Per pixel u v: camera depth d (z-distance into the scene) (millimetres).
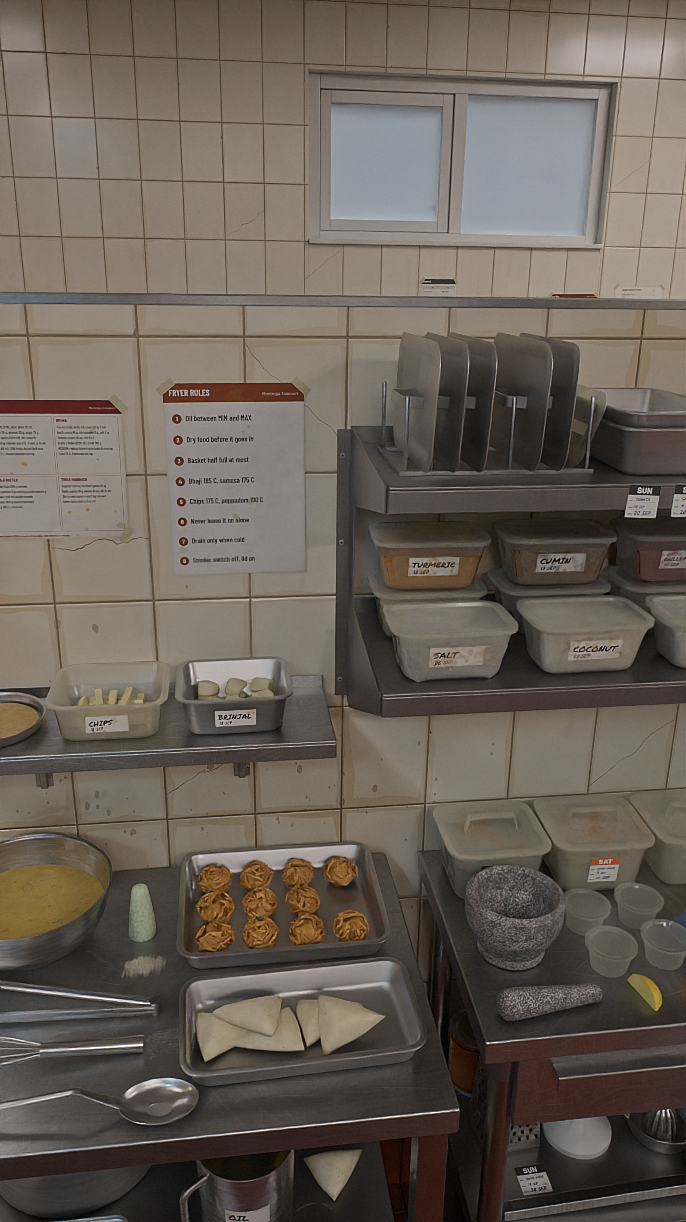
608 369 1440
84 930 1355
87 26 3268
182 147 3436
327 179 3603
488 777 1667
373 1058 1204
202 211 3519
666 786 1727
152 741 1364
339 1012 1241
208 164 3467
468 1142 1599
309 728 1409
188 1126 1129
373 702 1281
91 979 1361
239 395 1378
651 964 1406
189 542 1443
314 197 3608
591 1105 1342
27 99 3319
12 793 1555
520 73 3501
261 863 1568
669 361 1448
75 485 1392
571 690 1259
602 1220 1470
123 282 3568
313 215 3630
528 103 3623
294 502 1444
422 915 1753
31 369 1331
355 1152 1480
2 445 1358
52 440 1365
